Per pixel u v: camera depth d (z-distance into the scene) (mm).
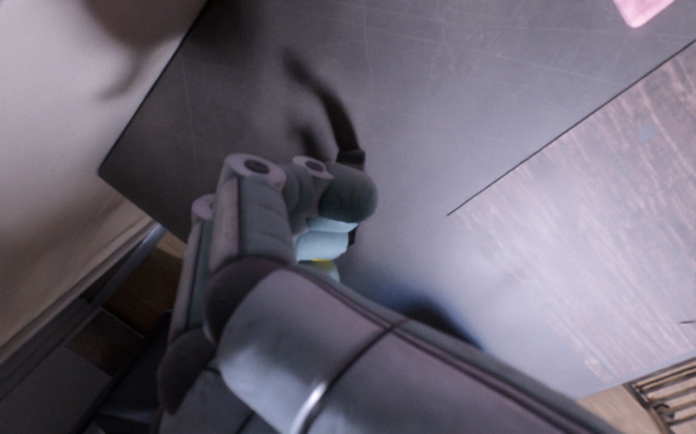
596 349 320
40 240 315
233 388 55
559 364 335
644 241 264
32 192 231
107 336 1658
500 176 254
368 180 123
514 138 240
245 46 232
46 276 435
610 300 293
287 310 53
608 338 312
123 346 1687
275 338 51
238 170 91
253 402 53
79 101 193
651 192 246
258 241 68
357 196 119
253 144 265
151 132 270
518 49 215
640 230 260
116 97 225
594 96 222
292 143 261
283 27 224
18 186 210
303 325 52
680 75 211
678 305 287
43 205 261
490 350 337
